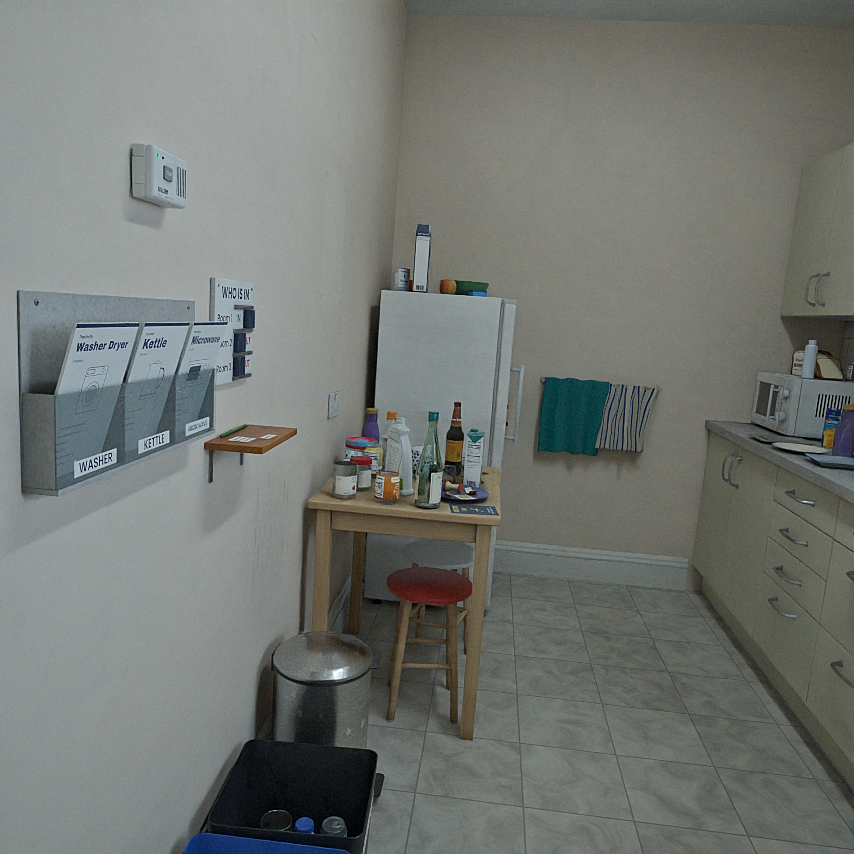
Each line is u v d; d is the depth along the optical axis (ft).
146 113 3.557
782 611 8.499
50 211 2.870
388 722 7.729
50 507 3.037
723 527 10.792
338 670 6.011
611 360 11.892
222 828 4.828
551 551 12.456
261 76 5.117
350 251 8.625
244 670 5.878
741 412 11.811
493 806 6.513
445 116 11.561
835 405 10.108
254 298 5.363
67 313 3.019
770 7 10.313
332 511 7.300
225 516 5.138
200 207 4.278
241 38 4.690
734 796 6.892
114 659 3.698
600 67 11.216
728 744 7.761
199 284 4.357
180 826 4.783
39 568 2.996
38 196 2.789
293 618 7.357
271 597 6.487
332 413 8.240
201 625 4.855
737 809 6.706
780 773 7.308
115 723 3.766
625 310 11.746
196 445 4.516
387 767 6.965
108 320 3.344
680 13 10.711
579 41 11.189
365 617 10.328
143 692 4.063
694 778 7.127
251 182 5.095
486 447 10.189
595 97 11.291
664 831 6.343
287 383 6.423
